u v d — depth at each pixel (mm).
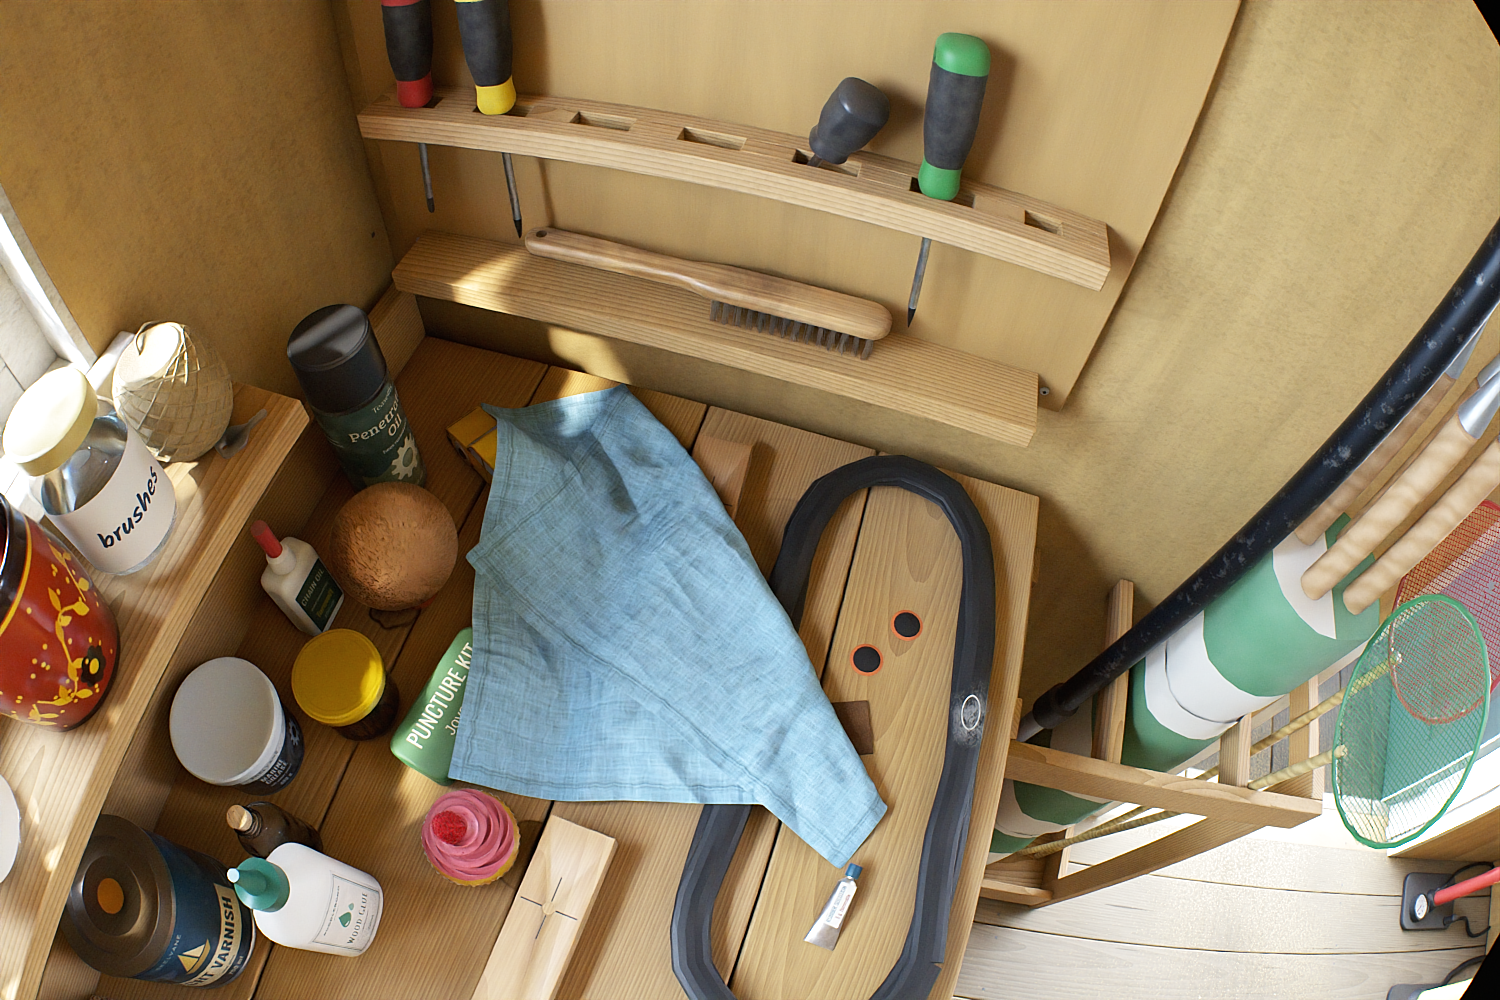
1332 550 445
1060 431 631
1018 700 673
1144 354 537
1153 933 1211
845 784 521
